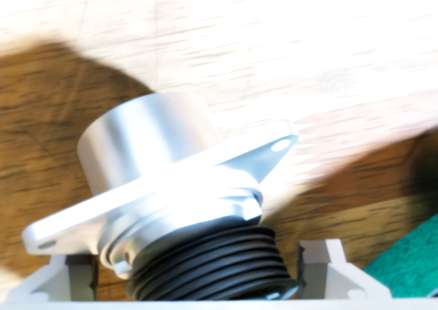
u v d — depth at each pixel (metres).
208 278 0.274
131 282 0.286
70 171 0.315
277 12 0.312
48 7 0.301
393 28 0.318
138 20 0.306
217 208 0.263
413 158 0.331
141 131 0.267
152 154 0.263
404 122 0.327
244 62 0.314
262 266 0.279
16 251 0.319
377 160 0.329
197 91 0.314
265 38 0.313
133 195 0.249
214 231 0.276
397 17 0.318
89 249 0.271
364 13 0.316
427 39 0.321
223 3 0.308
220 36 0.311
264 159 0.261
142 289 0.287
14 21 0.300
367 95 0.323
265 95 0.318
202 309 0.239
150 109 0.270
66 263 0.273
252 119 0.319
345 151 0.327
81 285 0.277
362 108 0.324
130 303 0.241
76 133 0.312
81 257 0.276
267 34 0.313
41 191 0.315
